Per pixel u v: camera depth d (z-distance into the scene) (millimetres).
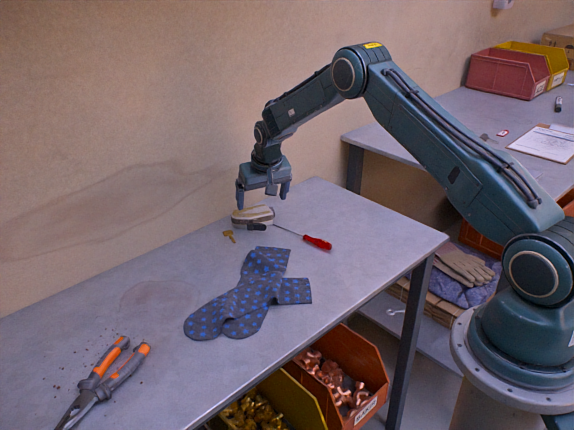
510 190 557
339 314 936
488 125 1505
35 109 837
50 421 741
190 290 999
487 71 1754
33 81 818
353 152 1462
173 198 1116
